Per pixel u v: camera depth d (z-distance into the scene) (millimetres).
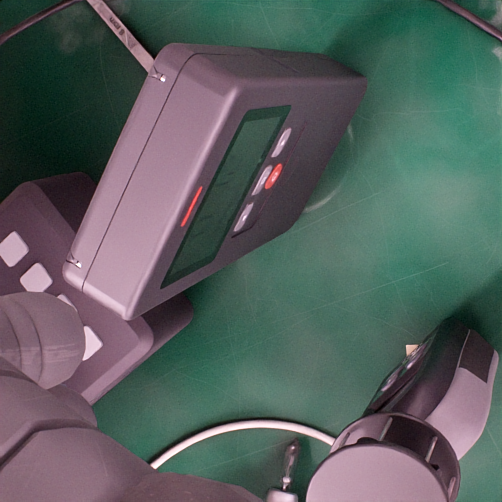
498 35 389
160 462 482
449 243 419
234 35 428
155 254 264
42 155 470
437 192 416
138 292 268
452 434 318
